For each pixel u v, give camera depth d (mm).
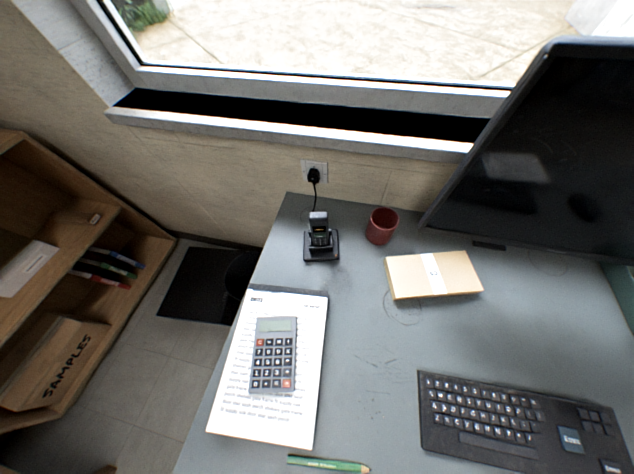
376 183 620
